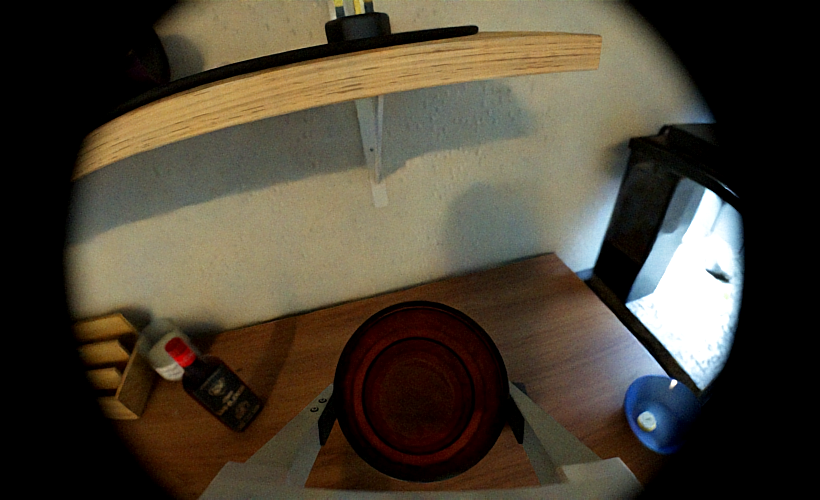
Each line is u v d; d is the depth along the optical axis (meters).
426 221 0.508
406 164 0.439
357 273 0.544
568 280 0.536
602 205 0.577
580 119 0.453
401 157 0.431
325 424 0.121
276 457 0.093
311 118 0.373
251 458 0.092
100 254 0.406
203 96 0.125
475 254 0.580
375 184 0.442
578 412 0.356
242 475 0.081
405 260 0.550
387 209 0.477
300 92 0.134
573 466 0.080
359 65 0.133
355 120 0.387
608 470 0.076
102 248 0.401
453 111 0.407
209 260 0.460
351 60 0.131
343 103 0.371
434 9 0.326
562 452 0.090
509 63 0.145
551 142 0.468
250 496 0.063
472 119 0.419
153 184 0.371
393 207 0.478
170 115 0.125
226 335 0.528
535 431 0.103
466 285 0.558
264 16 0.294
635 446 0.309
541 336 0.453
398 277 0.572
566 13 0.351
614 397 0.361
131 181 0.360
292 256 0.491
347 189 0.442
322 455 0.355
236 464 0.085
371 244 0.512
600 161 0.510
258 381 0.447
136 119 0.121
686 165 0.338
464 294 0.541
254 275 0.497
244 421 0.378
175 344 0.294
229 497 0.062
